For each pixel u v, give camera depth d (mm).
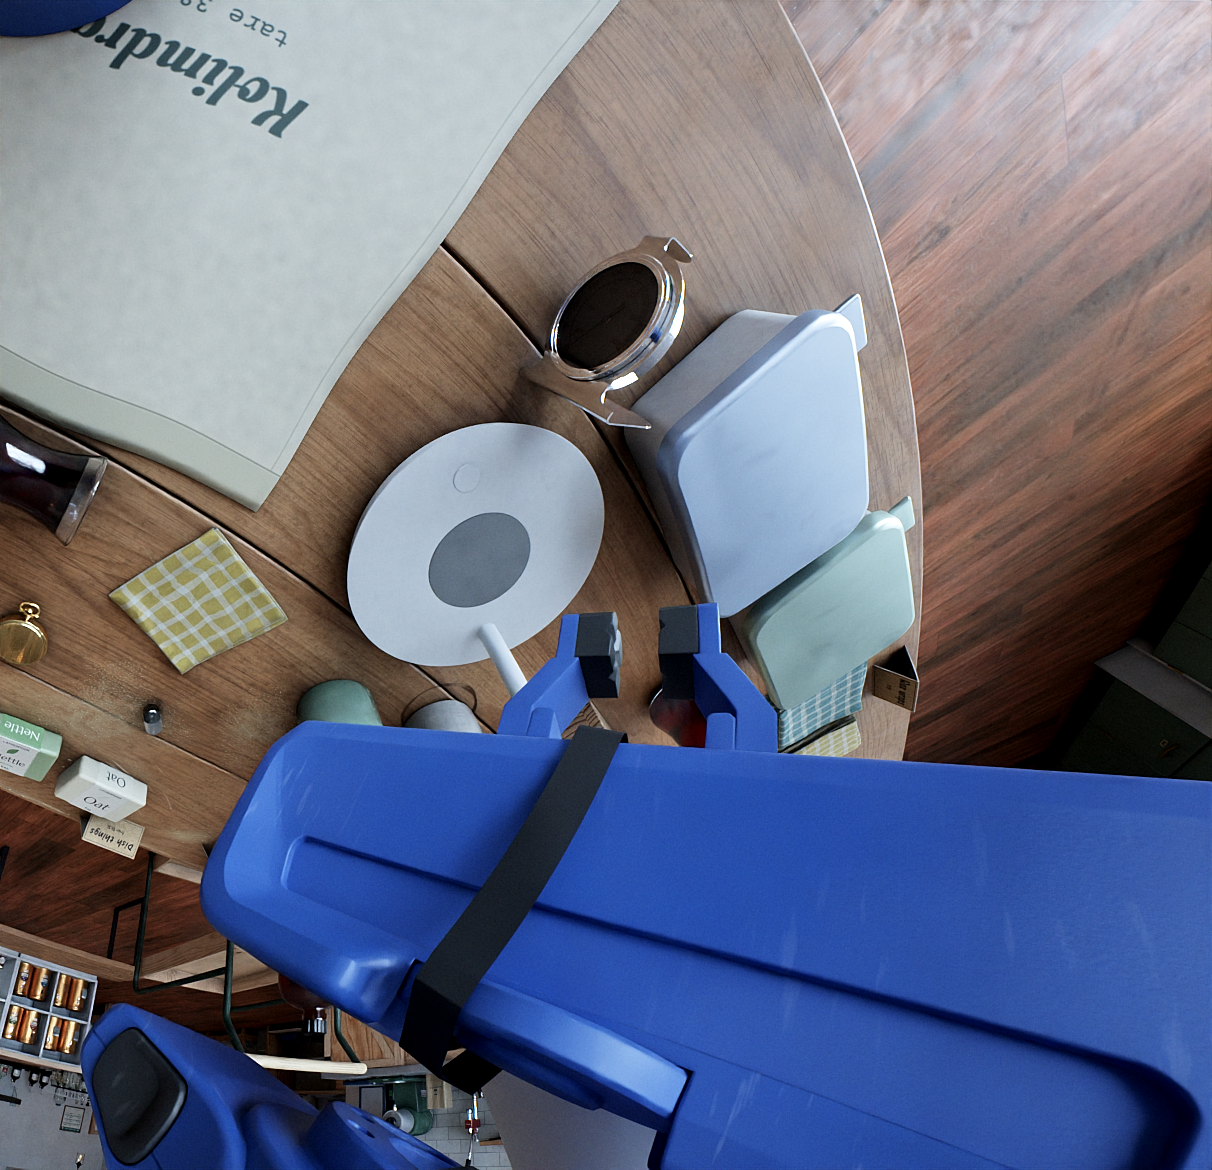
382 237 161
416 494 235
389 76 106
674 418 128
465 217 138
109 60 136
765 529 118
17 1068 7357
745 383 90
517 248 137
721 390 101
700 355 113
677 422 124
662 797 50
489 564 246
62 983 3880
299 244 178
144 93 145
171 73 135
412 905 86
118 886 2692
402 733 114
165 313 223
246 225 180
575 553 217
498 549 237
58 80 147
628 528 200
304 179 155
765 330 79
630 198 93
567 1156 64
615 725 303
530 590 246
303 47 110
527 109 90
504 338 170
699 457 121
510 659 249
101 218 195
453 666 325
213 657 387
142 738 480
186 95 141
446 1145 1607
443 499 231
